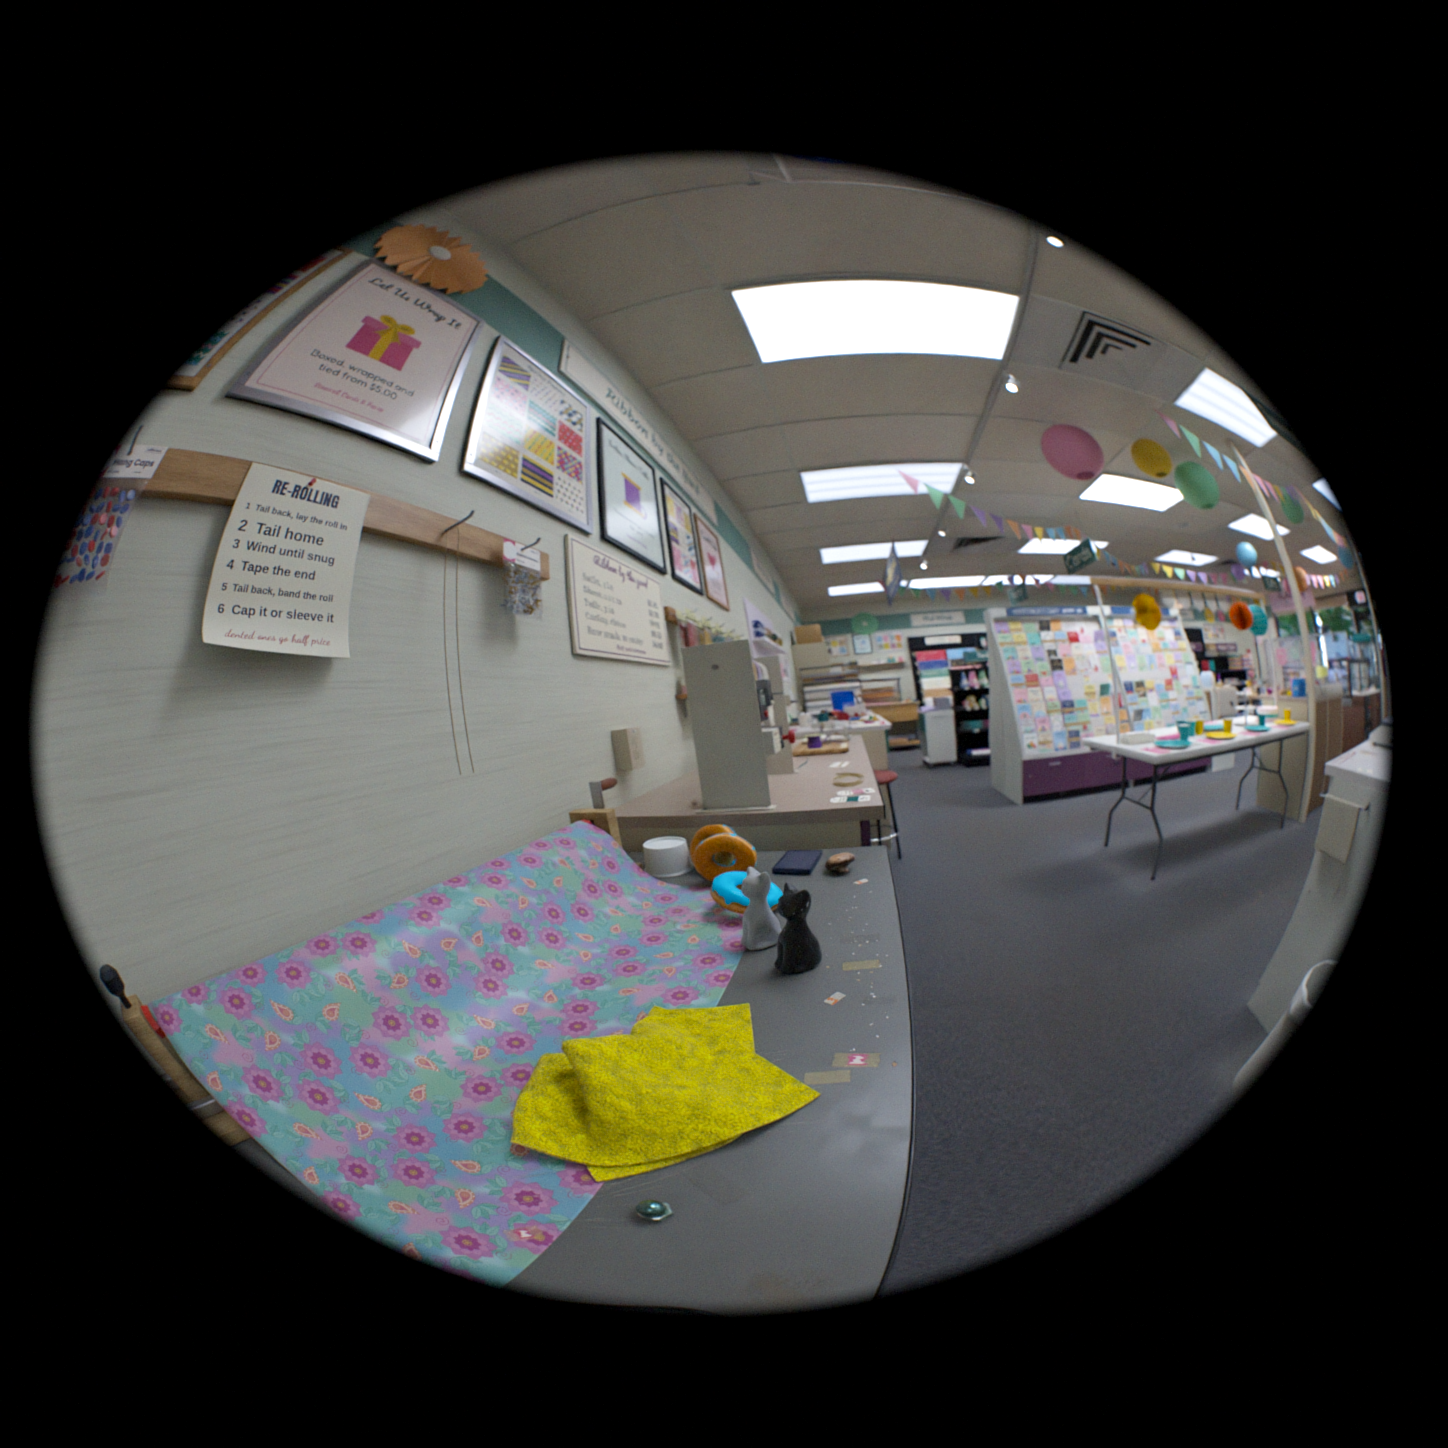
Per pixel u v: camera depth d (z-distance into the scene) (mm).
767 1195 112
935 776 4664
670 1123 178
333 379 248
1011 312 589
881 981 362
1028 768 2938
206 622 215
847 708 3867
